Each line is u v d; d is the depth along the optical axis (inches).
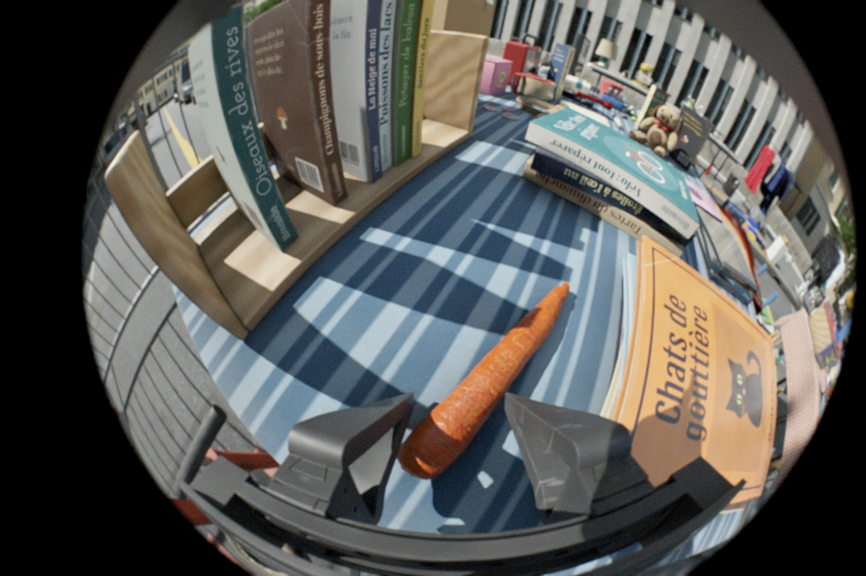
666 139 18.62
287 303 5.89
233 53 2.09
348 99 6.45
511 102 19.74
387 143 8.68
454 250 8.00
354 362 5.36
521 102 18.38
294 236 6.55
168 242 2.37
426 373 5.53
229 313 4.24
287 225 6.11
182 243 3.57
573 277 8.02
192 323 4.44
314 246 6.67
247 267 5.73
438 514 3.34
